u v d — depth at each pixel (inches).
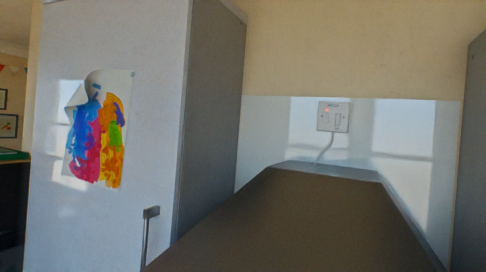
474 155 22.63
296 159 32.96
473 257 21.25
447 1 27.17
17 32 137.33
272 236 19.87
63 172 31.11
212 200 31.48
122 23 28.46
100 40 29.81
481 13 26.01
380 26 29.65
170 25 25.77
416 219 27.65
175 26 25.51
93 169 29.59
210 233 21.12
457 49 26.73
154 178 26.10
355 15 30.75
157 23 26.45
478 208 21.03
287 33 34.04
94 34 30.25
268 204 22.27
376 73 29.70
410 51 28.40
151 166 26.30
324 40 32.12
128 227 27.35
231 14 32.31
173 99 25.39
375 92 29.69
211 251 19.86
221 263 18.97
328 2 32.03
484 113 21.29
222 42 30.90
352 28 30.85
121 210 27.82
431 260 18.20
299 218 20.64
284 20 34.24
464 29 26.53
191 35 25.69
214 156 31.15
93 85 29.38
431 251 23.94
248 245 19.66
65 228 31.47
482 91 22.01
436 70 27.41
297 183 23.47
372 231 18.69
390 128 28.83
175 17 25.54
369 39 30.08
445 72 27.09
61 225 31.79
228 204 23.09
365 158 29.77
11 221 39.32
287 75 33.90
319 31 32.39
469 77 25.25
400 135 28.42
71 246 30.94
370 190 21.42
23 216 40.60
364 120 29.90
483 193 20.36
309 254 18.26
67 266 31.14
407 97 28.41
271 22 34.97
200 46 27.09
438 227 26.86
